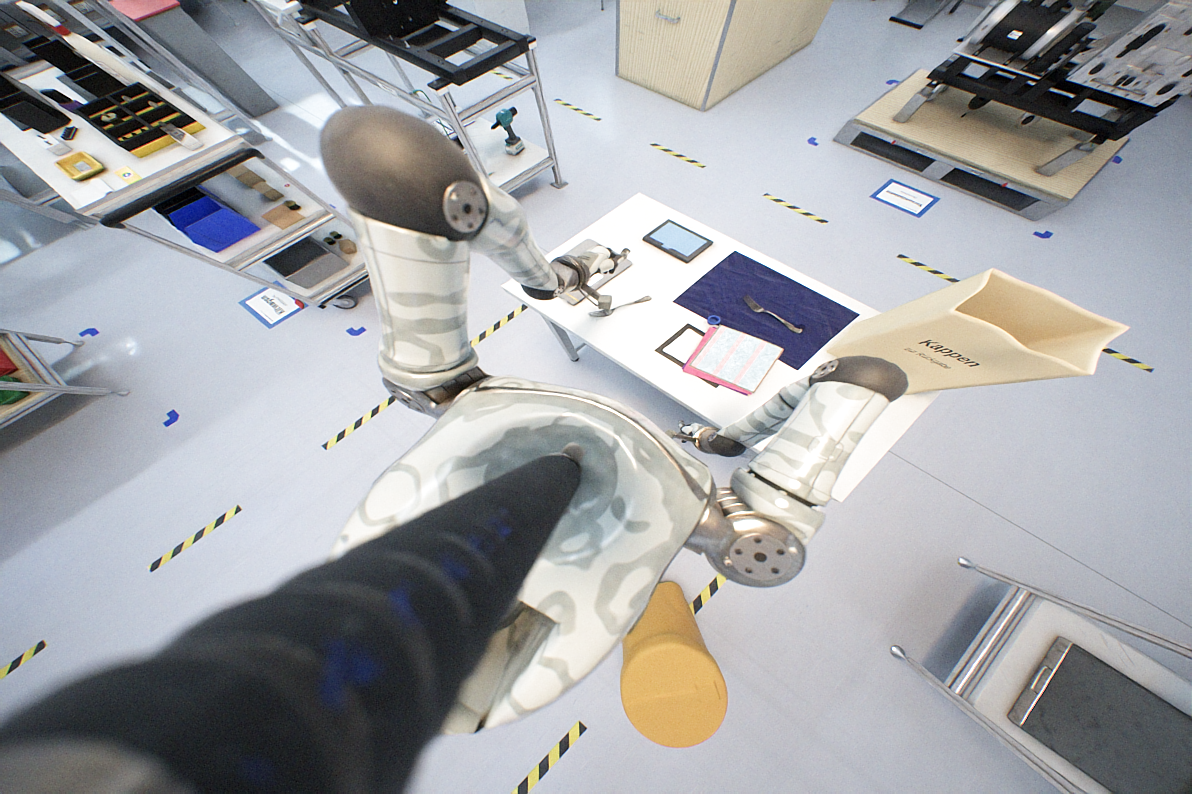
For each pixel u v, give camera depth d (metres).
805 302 0.726
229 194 1.319
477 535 0.070
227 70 2.072
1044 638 1.030
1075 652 1.014
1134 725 0.954
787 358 0.683
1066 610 1.052
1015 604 1.079
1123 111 1.687
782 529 0.220
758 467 0.251
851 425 0.238
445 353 0.228
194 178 0.909
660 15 1.856
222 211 1.135
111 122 0.928
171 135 0.903
